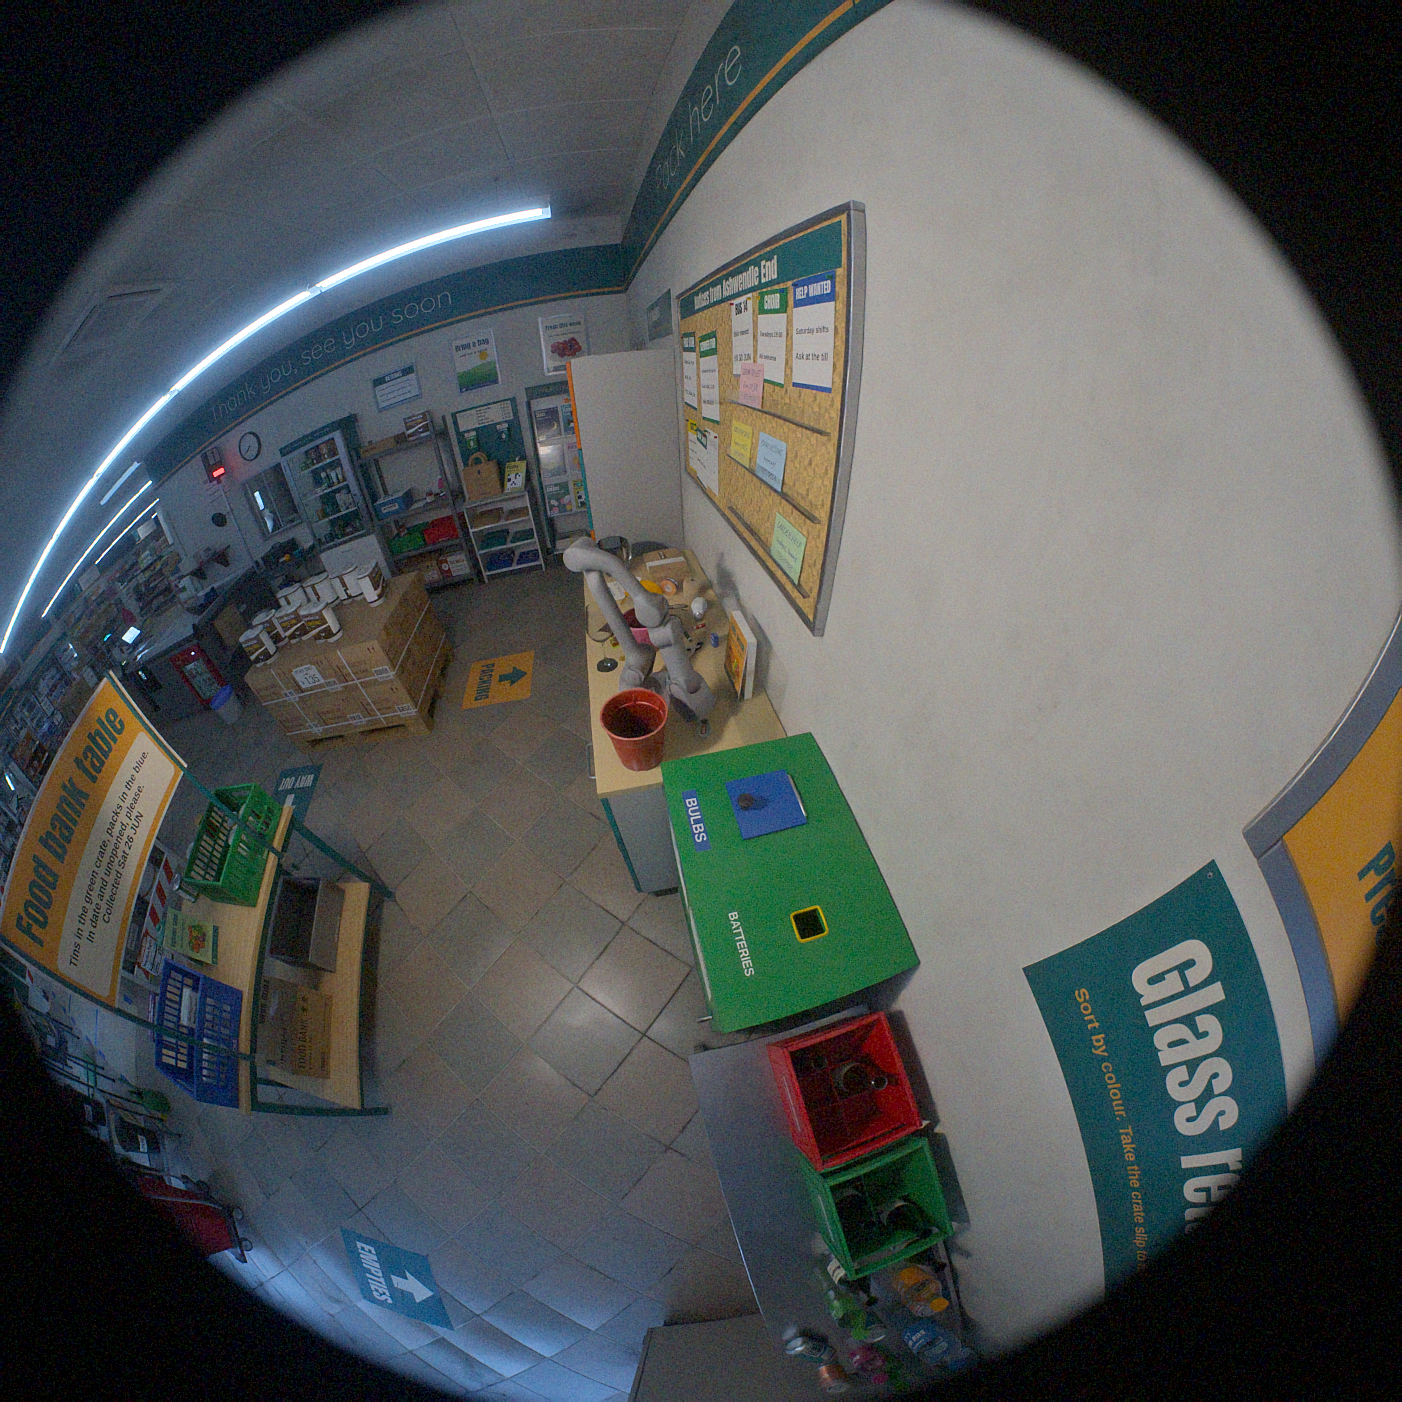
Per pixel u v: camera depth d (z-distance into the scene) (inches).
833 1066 23.79
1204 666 5.62
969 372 11.62
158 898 37.73
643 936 59.66
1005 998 13.75
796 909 26.06
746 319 28.07
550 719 94.35
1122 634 8.67
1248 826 3.61
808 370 22.32
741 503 42.60
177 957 19.48
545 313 96.18
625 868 68.38
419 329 86.64
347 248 42.94
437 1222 19.01
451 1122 34.18
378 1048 40.75
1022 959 13.17
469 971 53.78
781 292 21.07
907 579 20.40
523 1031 47.42
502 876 66.89
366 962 51.89
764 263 21.60
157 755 19.84
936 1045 18.98
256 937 27.55
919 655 20.68
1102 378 6.21
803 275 18.18
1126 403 5.82
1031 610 12.66
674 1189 29.57
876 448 19.75
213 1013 15.89
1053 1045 9.57
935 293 10.94
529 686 102.67
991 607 14.84
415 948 55.47
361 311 73.71
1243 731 4.25
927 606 19.23
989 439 12.18
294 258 32.91
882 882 26.73
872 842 28.51
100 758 11.81
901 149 6.33
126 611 121.31
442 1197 23.21
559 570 147.31
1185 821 6.21
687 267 39.29
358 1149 25.18
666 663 42.38
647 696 41.33
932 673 19.81
